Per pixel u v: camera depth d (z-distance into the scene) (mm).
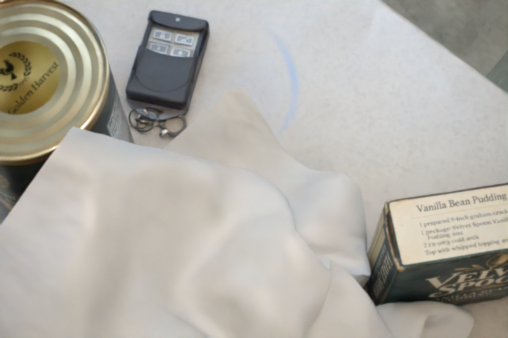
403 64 563
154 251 394
